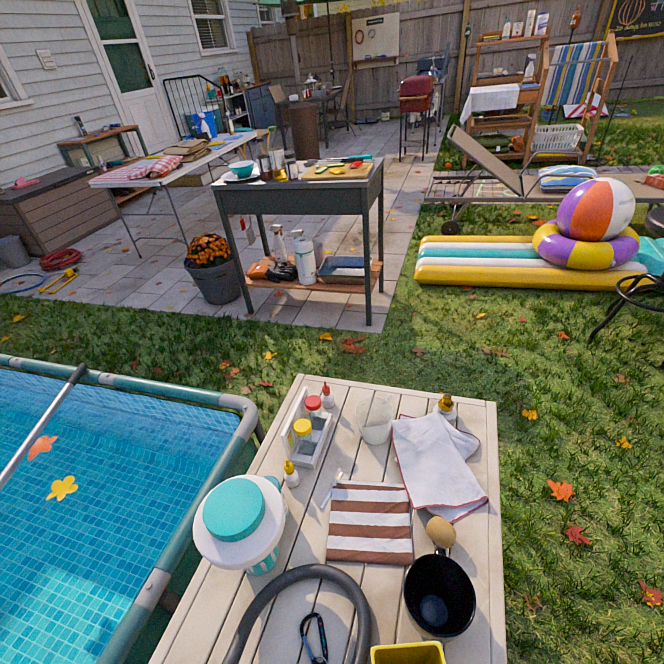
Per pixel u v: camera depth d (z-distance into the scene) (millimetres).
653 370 1819
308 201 1945
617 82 6534
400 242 3235
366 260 2056
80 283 3317
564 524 1306
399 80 7501
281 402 1896
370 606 560
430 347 2133
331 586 586
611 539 1268
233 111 7519
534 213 3398
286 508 663
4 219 3709
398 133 6734
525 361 1963
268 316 2469
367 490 699
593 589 1165
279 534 522
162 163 2905
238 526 493
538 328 2118
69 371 1348
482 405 829
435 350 2109
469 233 3206
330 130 7714
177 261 3453
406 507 663
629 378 1797
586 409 1653
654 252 2371
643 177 2907
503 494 1429
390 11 6871
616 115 5908
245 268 3182
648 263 2326
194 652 541
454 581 531
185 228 4124
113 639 691
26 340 2630
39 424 1113
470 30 6708
